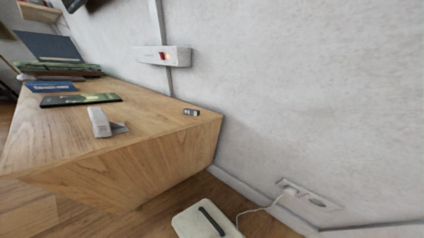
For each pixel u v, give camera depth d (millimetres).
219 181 725
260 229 524
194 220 372
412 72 169
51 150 214
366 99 209
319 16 194
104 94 505
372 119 217
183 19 345
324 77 227
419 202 236
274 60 262
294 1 202
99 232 482
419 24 150
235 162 563
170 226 514
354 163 270
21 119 302
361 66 194
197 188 676
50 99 411
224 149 563
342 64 205
